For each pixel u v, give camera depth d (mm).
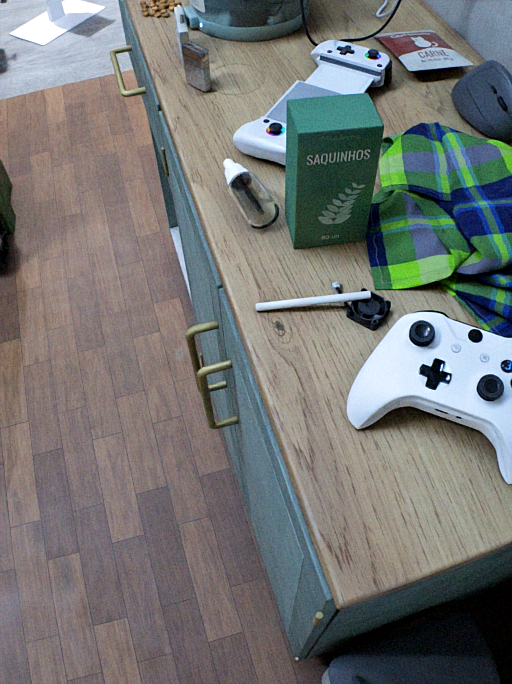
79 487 1257
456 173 599
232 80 730
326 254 564
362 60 697
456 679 787
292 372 492
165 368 1424
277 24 770
